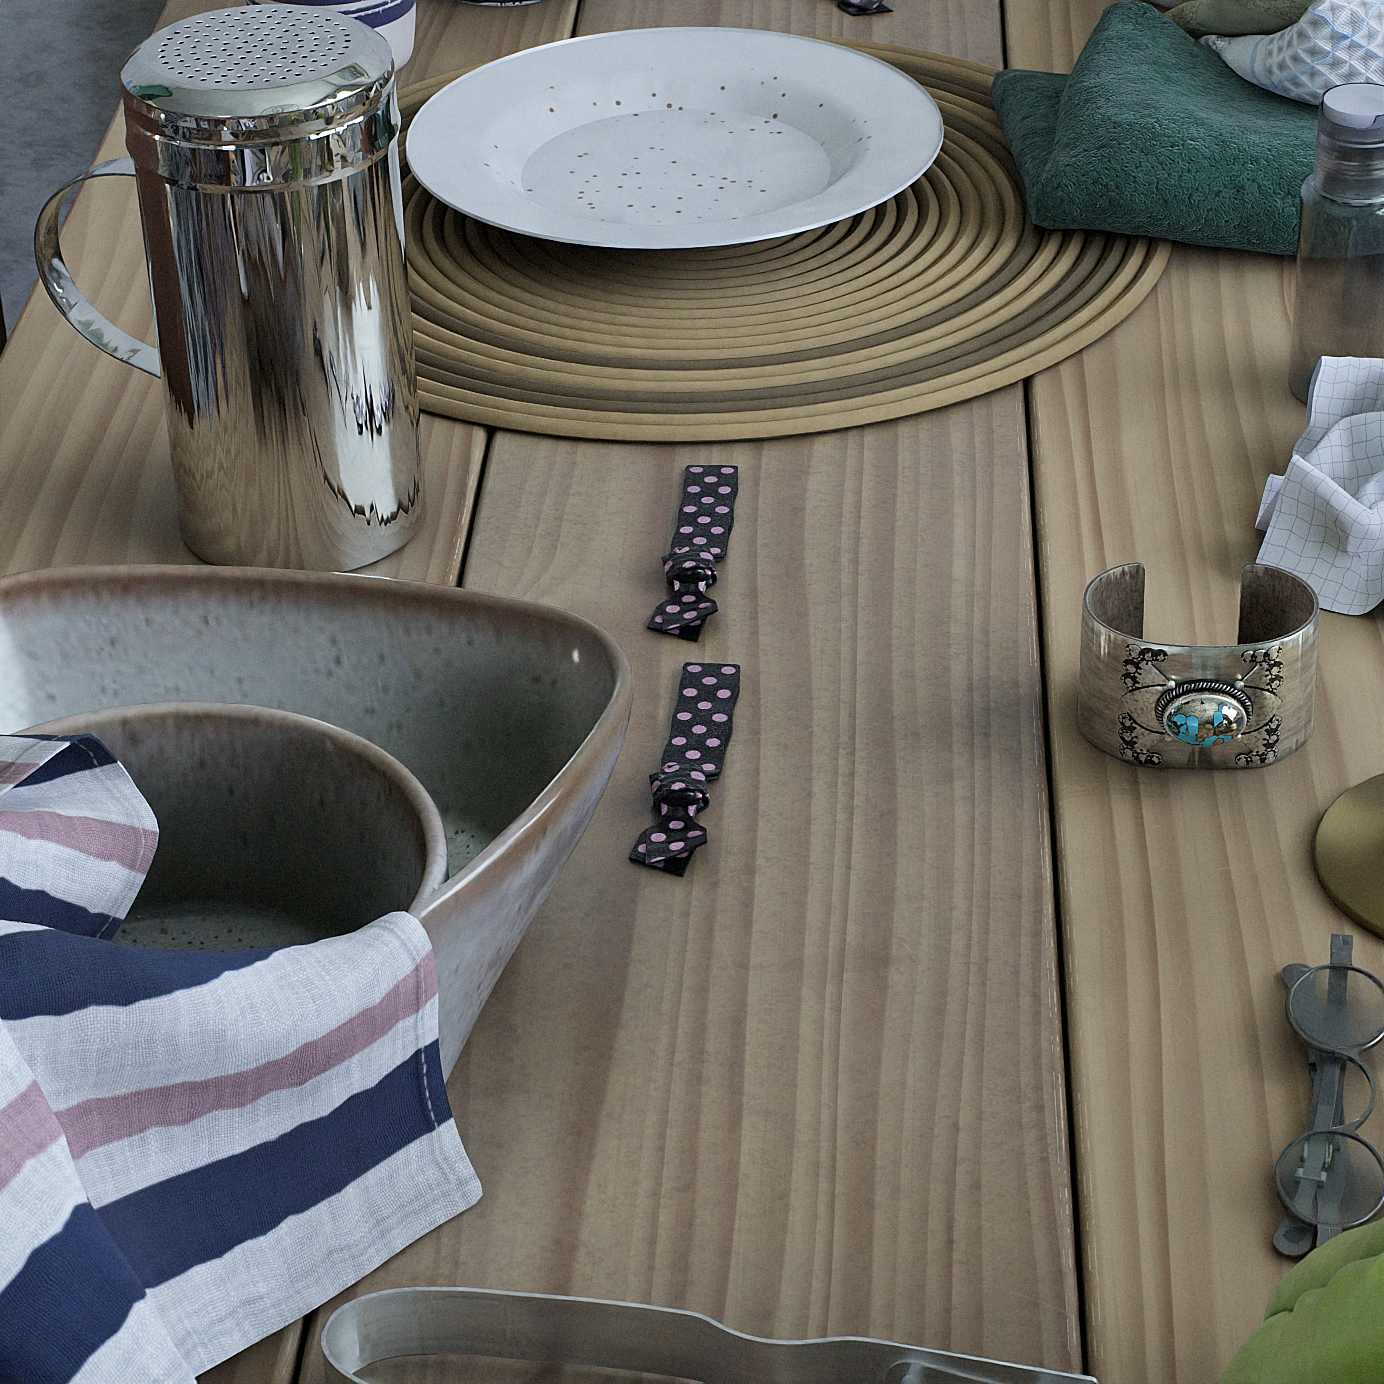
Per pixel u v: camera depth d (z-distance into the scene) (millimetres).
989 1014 857
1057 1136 817
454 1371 758
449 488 1085
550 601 1027
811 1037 851
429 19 1409
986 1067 840
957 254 1203
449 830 899
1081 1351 761
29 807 826
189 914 881
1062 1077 837
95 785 849
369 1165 787
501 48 1381
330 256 990
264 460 1019
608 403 1119
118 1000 725
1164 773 941
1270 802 928
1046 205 1196
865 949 880
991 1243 787
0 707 913
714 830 926
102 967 723
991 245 1210
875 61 1294
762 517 1064
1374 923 876
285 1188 771
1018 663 990
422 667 909
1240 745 938
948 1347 759
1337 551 1011
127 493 1089
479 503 1079
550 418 1112
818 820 928
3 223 1655
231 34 997
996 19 1392
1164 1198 797
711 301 1178
